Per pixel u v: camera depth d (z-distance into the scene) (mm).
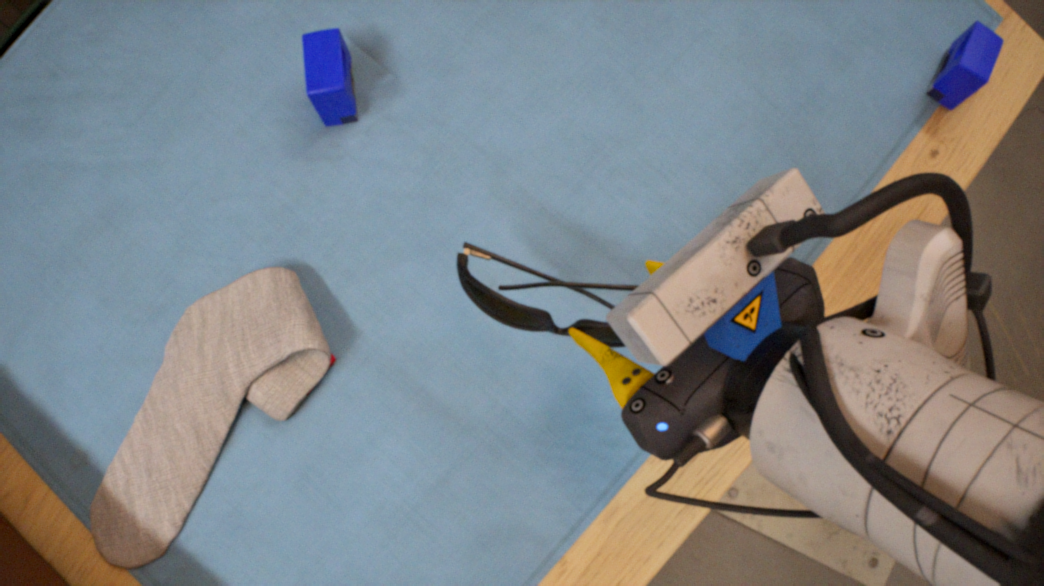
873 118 471
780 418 221
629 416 278
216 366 438
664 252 465
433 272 464
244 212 467
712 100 472
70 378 460
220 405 442
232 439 457
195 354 444
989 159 1352
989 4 479
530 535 453
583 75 473
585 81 473
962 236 219
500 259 374
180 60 475
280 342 425
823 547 1289
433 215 467
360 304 463
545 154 469
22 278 465
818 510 222
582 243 465
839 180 468
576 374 460
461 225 466
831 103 472
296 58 474
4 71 476
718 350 263
